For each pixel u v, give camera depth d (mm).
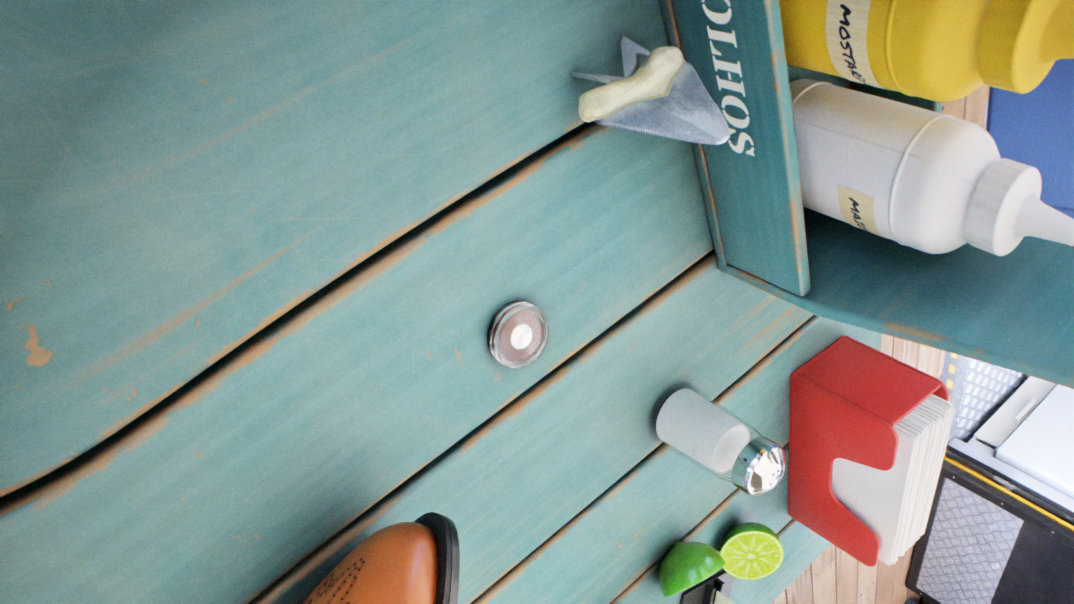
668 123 289
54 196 211
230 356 270
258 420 286
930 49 268
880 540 589
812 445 567
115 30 206
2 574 250
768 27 275
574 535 461
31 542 250
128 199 220
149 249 229
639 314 402
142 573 282
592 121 325
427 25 250
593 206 343
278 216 251
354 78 243
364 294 289
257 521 308
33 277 216
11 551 248
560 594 484
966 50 267
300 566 339
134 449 257
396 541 302
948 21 260
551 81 294
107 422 246
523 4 268
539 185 317
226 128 226
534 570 452
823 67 315
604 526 478
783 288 392
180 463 272
